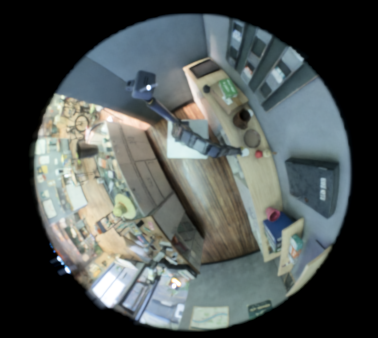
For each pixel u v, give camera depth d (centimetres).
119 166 98.5
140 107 113.0
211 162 175.3
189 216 205.3
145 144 167.0
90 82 36.0
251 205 103.0
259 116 65.9
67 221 316.3
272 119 52.4
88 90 41.0
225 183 177.5
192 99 153.3
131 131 139.1
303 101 21.4
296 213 55.7
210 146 36.9
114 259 348.2
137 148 140.7
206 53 62.1
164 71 72.9
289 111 33.7
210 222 199.0
